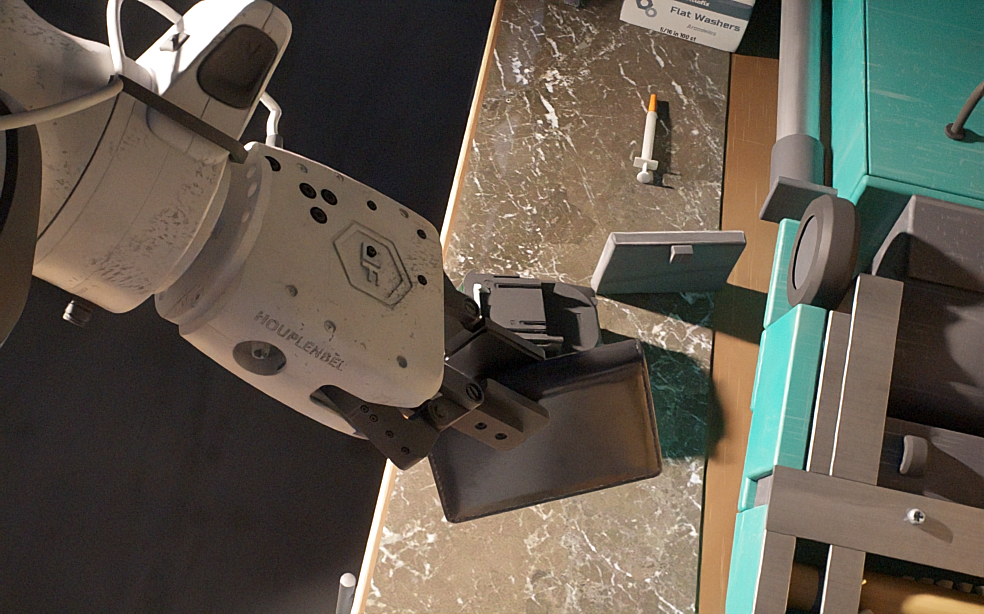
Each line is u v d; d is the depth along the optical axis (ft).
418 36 8.242
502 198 3.607
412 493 3.017
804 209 3.346
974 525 2.819
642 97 3.940
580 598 2.927
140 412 6.334
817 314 2.912
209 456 6.252
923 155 3.175
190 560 5.924
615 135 3.824
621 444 2.071
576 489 2.112
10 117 1.329
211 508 6.092
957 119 3.196
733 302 3.521
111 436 6.233
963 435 2.889
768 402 2.987
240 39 1.613
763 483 2.954
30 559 5.808
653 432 2.072
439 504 3.011
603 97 3.913
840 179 3.296
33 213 1.390
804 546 2.982
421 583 2.888
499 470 2.067
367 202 1.868
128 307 1.639
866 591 2.793
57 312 6.600
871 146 3.165
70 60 1.535
